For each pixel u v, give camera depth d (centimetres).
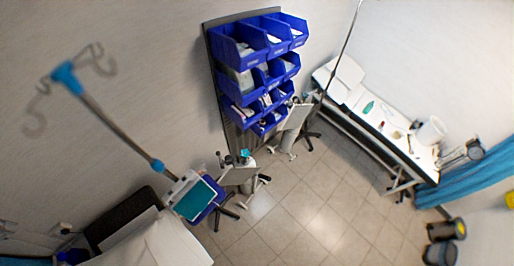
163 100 62.9
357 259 112.9
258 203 156.6
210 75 72.6
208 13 50.8
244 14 59.1
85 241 59.4
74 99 34.9
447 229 85.8
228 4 53.0
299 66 80.6
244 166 97.5
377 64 130.2
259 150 194.9
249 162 97.8
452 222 83.6
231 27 58.4
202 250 68.9
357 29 126.2
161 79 56.1
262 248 129.1
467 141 69.6
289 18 67.1
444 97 86.1
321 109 232.3
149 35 42.2
